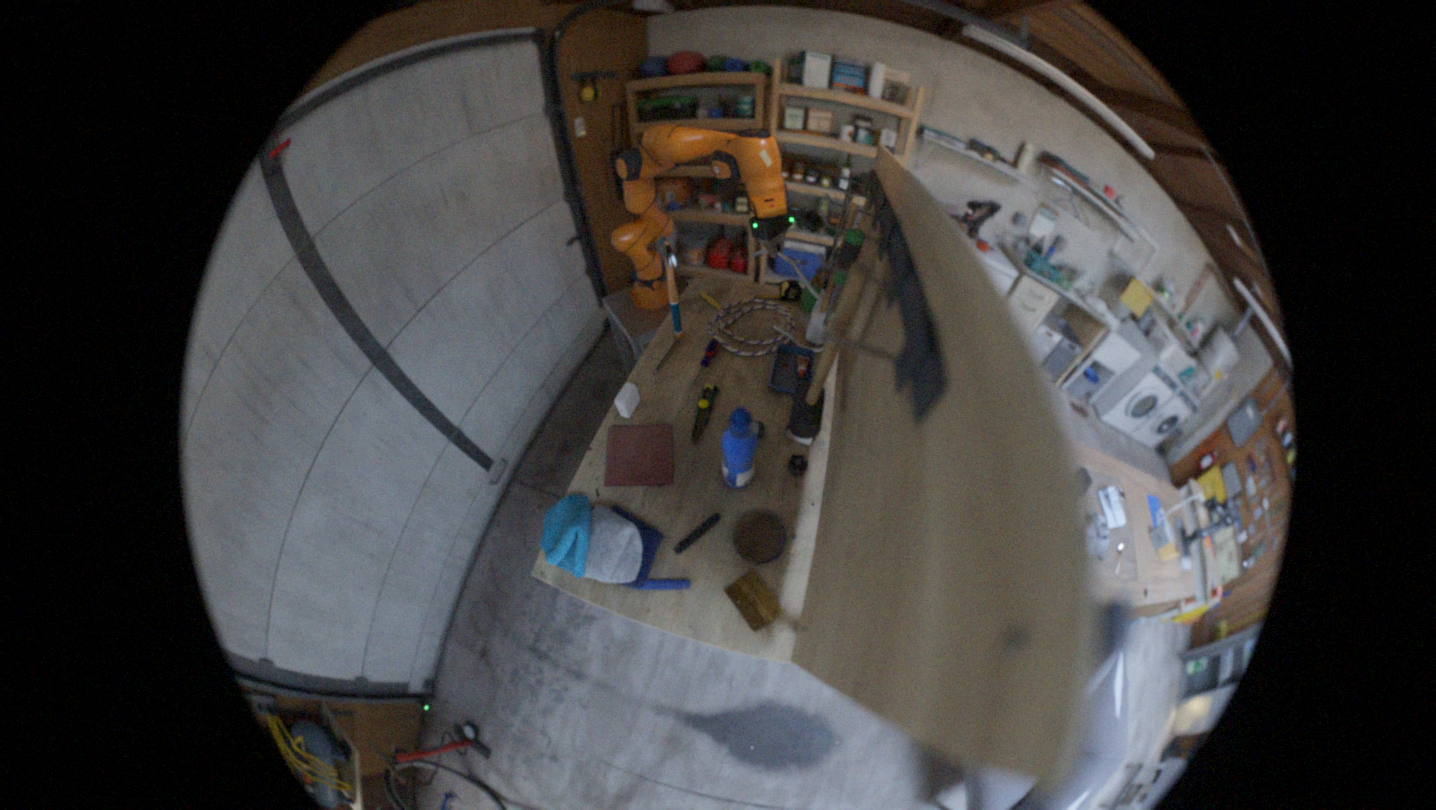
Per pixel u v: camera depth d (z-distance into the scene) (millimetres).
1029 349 120
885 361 381
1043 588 80
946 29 591
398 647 749
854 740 972
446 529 1142
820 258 336
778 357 875
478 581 1280
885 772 858
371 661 566
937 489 193
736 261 2436
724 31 1062
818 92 1189
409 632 839
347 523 594
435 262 802
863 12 750
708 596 555
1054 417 97
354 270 467
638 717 1030
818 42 1041
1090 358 1752
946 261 222
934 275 248
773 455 716
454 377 1086
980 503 141
